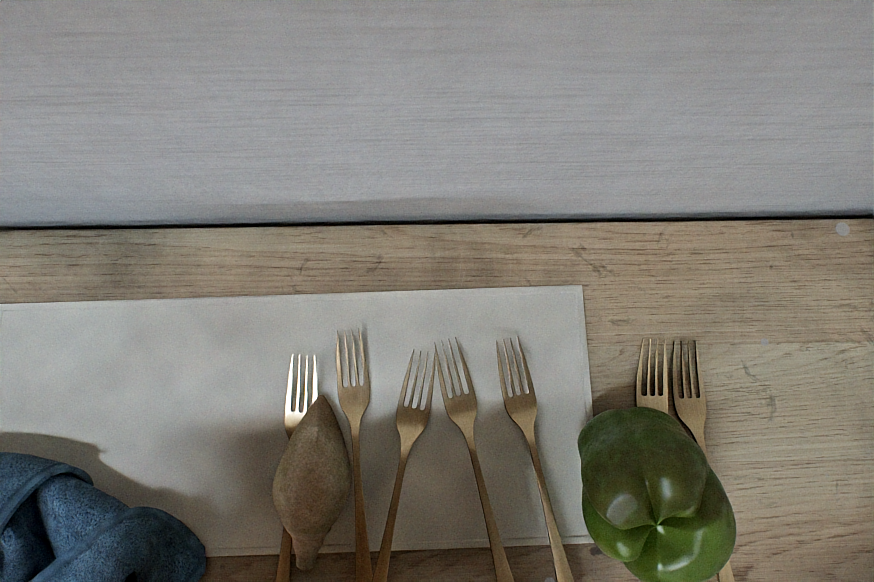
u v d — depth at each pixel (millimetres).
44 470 330
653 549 271
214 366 375
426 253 392
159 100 233
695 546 258
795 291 386
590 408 369
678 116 254
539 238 395
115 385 372
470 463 362
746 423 368
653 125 263
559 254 392
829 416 369
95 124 254
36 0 171
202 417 368
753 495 358
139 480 360
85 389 372
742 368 375
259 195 356
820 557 351
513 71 215
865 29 191
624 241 394
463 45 197
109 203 367
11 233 396
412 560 351
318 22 183
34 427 367
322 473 331
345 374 374
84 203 367
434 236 395
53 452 363
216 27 185
